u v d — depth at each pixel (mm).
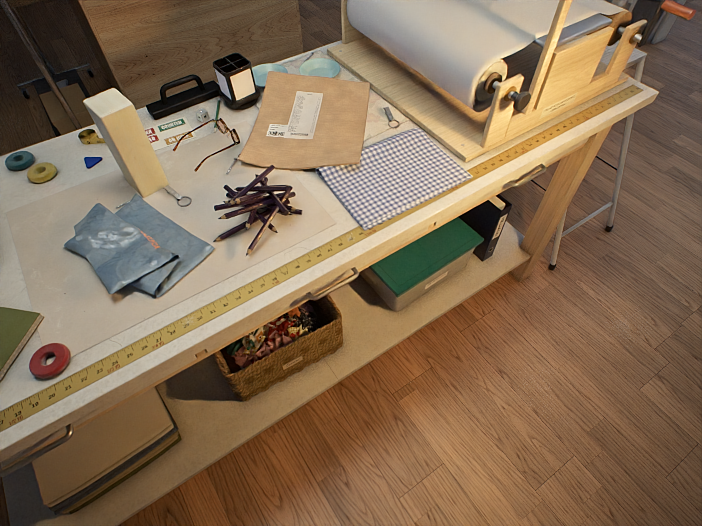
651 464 1472
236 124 1136
